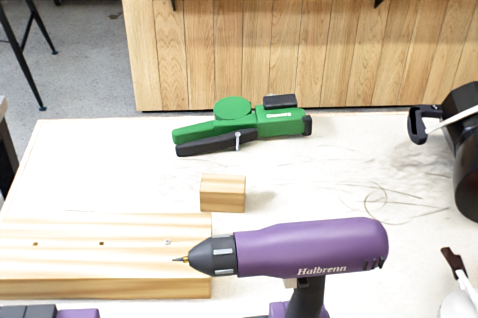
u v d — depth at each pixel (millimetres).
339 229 530
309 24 2230
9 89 2642
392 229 838
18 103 2548
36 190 901
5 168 1341
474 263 787
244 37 2251
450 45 2323
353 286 754
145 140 1009
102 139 1010
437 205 880
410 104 2504
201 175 933
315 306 582
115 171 940
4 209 866
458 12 2229
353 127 1046
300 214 862
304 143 1005
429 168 952
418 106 978
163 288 721
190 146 958
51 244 749
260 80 2384
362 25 2244
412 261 789
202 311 720
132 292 725
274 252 519
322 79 2400
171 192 899
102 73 2767
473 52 2349
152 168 947
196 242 754
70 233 766
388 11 2214
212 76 2359
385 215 862
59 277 706
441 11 2223
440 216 861
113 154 976
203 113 2495
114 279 707
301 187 911
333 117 1071
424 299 738
